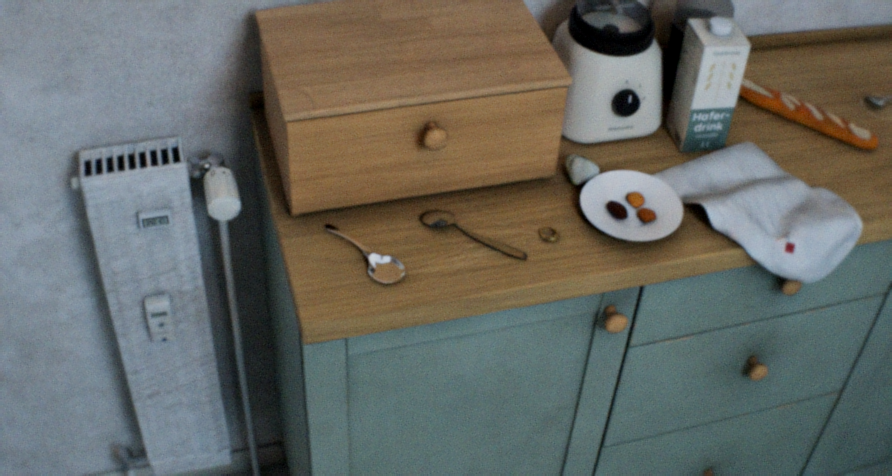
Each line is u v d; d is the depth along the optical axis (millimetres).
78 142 1573
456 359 1469
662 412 1693
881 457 2069
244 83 1585
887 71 1767
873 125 1650
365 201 1433
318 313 1316
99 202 1534
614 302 1467
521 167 1466
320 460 1536
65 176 1607
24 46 1438
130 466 2000
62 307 1786
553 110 1411
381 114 1341
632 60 1504
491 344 1467
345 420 1487
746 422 1793
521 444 1655
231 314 1806
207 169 1580
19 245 1671
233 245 1797
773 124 1635
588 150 1564
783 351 1673
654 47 1527
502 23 1466
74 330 1829
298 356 1430
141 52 1500
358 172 1395
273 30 1432
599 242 1427
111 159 1549
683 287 1487
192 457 1991
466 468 1661
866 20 1827
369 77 1362
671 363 1606
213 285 1846
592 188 1479
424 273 1373
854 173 1560
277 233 1438
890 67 1776
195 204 1715
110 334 1859
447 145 1404
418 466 1622
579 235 1435
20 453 2011
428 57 1399
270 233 1574
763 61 1760
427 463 1623
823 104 1682
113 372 1926
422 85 1354
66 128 1550
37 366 1864
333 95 1332
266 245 1694
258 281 1868
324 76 1360
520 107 1393
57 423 1980
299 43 1411
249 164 1691
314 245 1400
